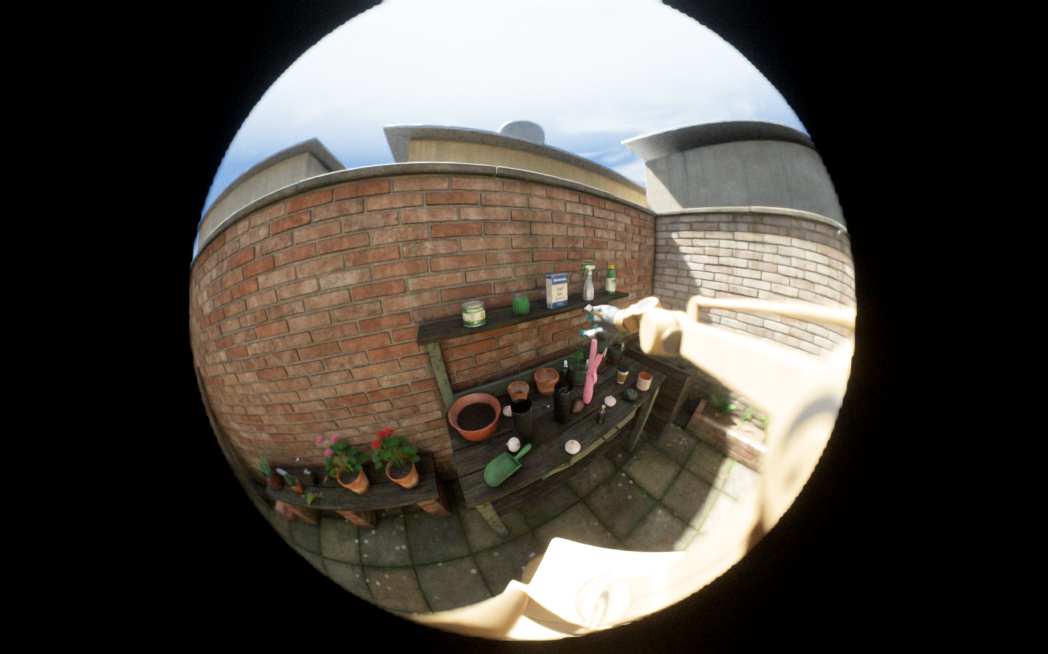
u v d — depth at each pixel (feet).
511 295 3.058
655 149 6.913
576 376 3.187
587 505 2.638
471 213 2.450
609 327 1.577
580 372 3.107
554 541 0.771
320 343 1.769
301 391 1.611
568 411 2.341
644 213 4.509
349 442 2.085
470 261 2.612
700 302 0.824
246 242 0.798
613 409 2.537
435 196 2.158
